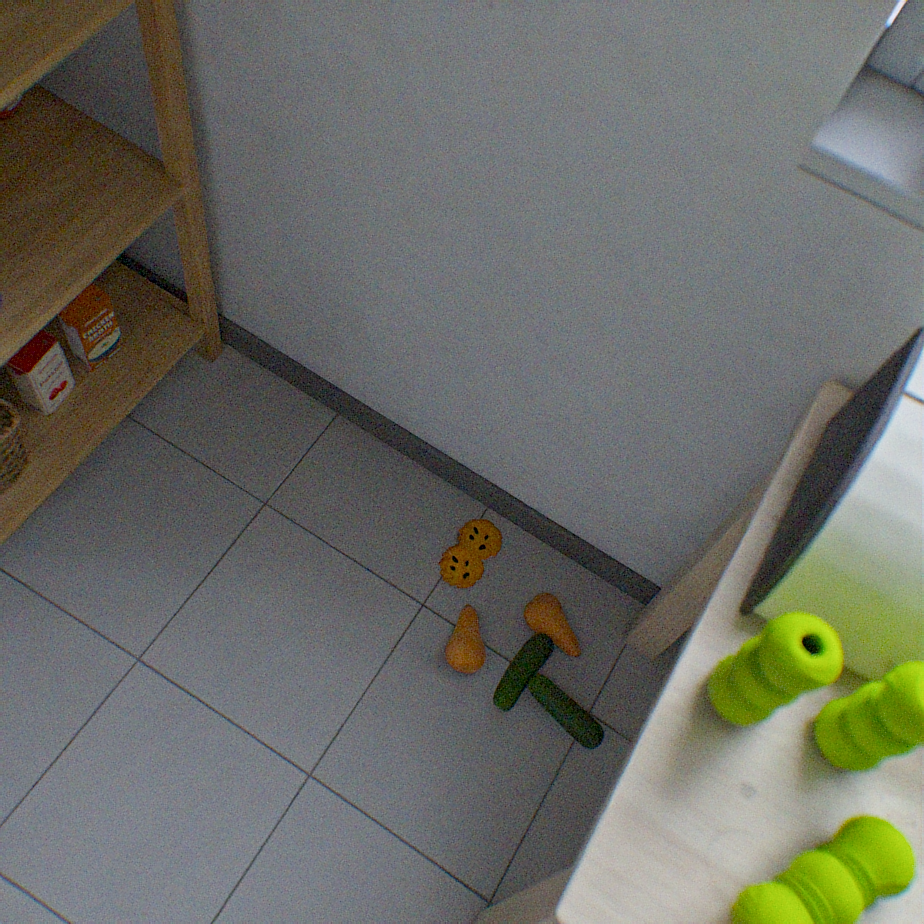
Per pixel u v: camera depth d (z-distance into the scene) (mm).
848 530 914
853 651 967
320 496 1816
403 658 1705
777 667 826
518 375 1503
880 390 968
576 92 1067
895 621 928
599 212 1173
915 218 971
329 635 1706
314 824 1573
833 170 977
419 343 1585
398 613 1739
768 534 1054
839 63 900
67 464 1651
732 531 1334
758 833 918
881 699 844
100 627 1663
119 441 1813
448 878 1565
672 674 974
